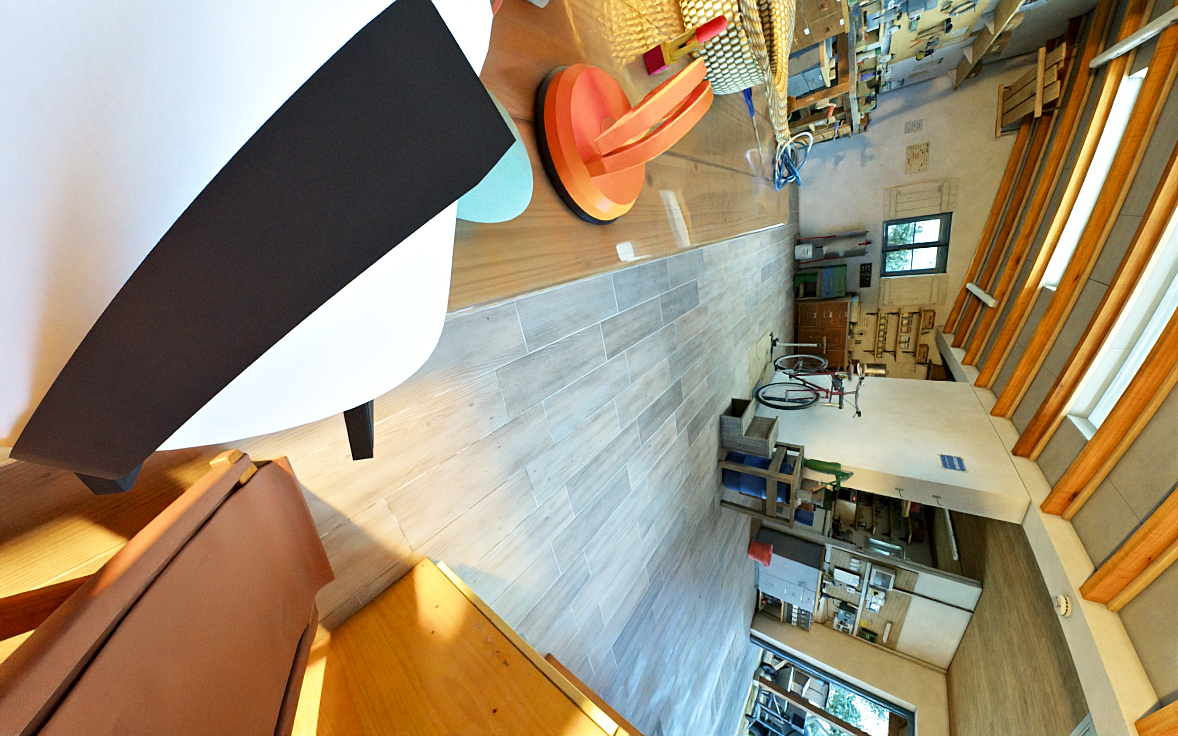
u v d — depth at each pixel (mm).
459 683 608
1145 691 1052
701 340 2463
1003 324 3331
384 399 832
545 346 1254
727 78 398
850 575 4190
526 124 213
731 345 3051
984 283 3896
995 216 4009
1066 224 2511
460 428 1004
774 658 8111
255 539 549
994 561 3110
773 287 4361
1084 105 2492
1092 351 1928
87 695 226
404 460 880
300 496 703
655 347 1918
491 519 1113
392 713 574
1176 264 1548
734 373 3186
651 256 352
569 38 236
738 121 553
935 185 4474
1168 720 891
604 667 1742
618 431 1679
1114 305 1790
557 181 230
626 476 1769
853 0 1725
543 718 533
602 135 190
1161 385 1397
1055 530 1789
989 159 4059
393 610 789
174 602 351
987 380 3285
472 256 192
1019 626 2458
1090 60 2370
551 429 1308
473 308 198
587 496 1517
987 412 2946
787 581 4422
